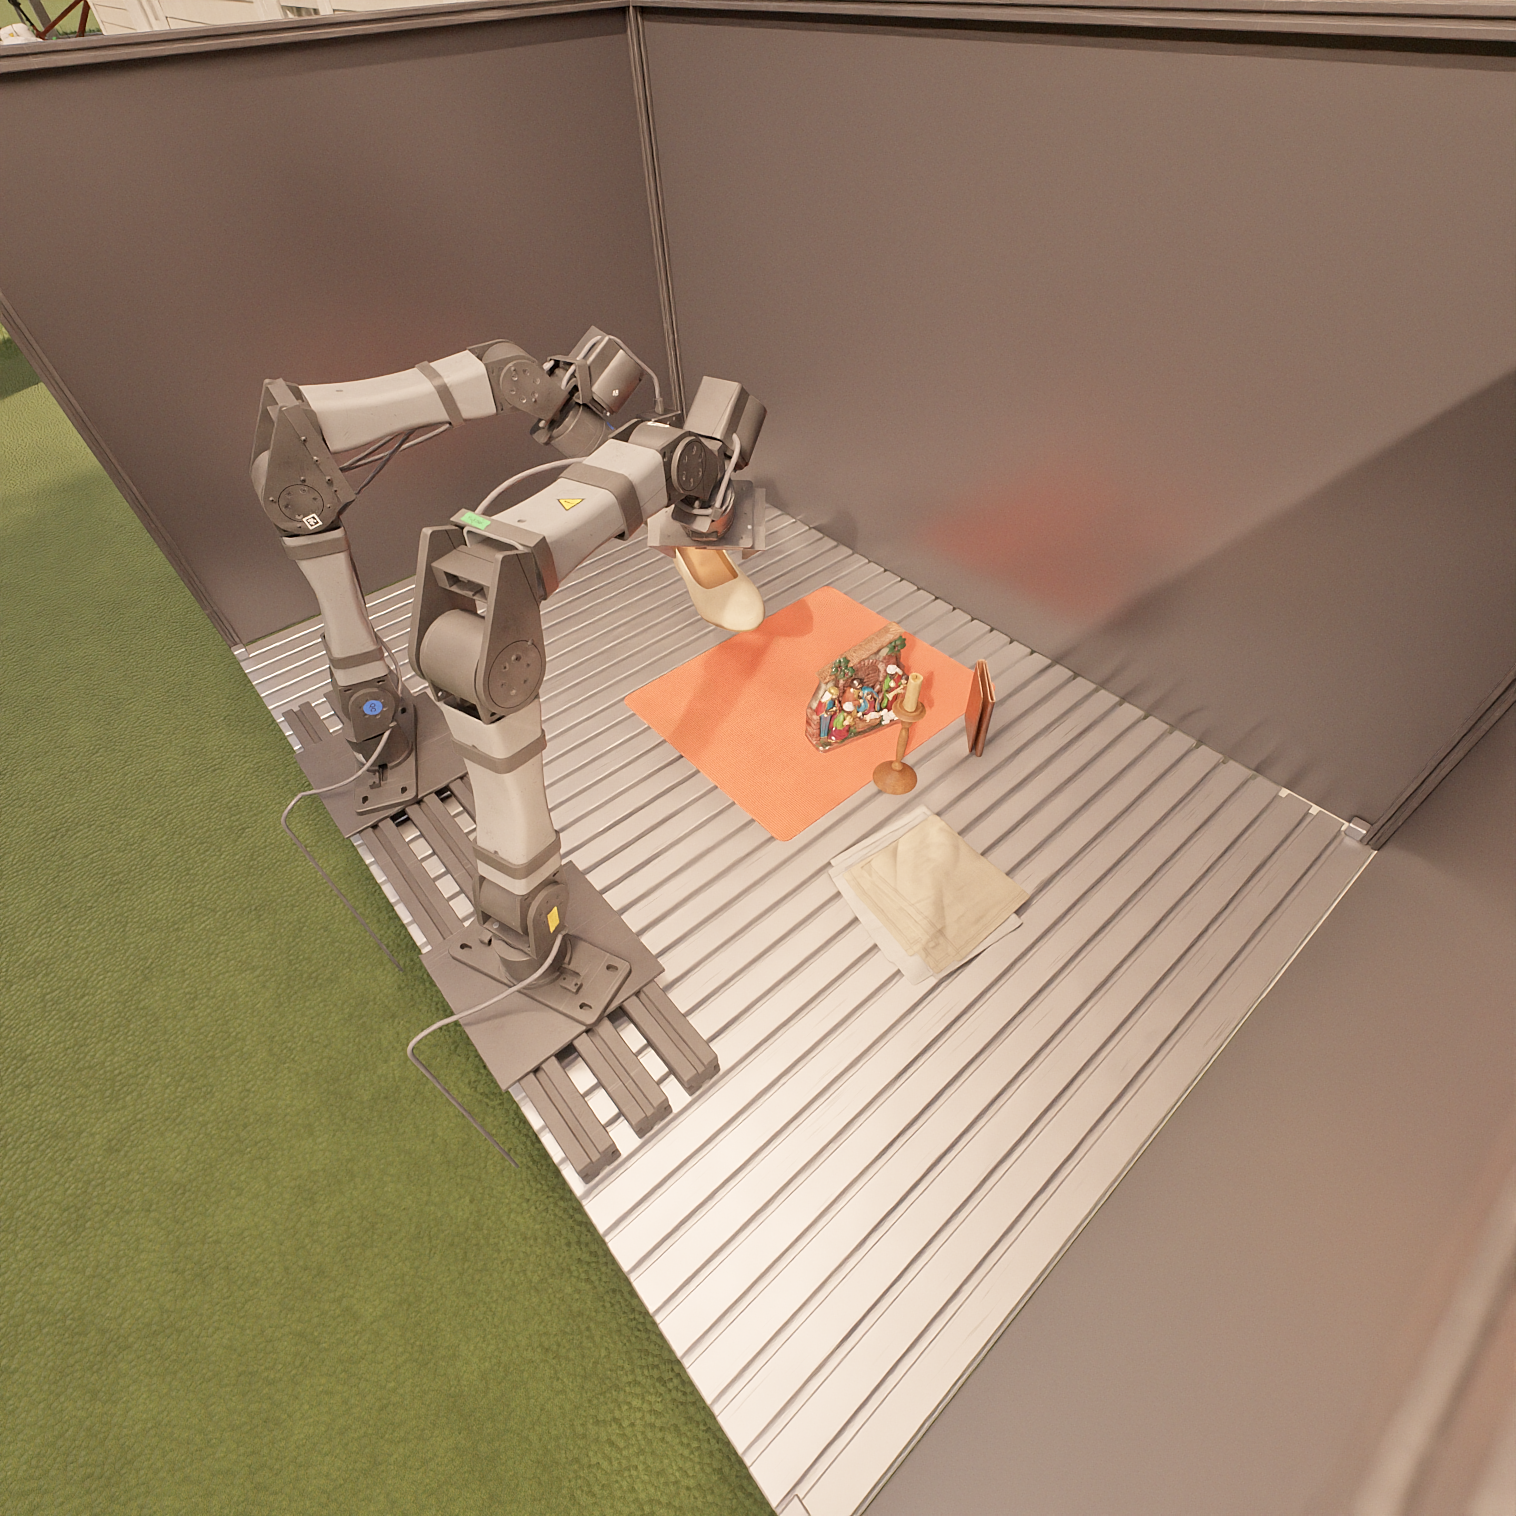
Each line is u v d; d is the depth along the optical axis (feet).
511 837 2.223
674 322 4.837
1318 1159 0.691
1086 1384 0.837
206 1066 5.018
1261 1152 0.917
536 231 4.101
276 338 3.624
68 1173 4.607
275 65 3.137
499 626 1.806
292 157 3.320
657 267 4.622
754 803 3.362
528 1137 4.648
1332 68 2.116
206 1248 4.314
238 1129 4.742
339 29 3.155
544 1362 3.914
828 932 2.932
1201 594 3.160
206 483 3.754
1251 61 2.233
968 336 3.366
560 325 4.451
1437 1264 0.212
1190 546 3.093
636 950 2.742
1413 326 2.258
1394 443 2.431
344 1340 4.007
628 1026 2.710
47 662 7.962
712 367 4.814
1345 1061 0.879
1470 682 2.602
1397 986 0.928
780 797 3.379
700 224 4.259
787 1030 2.681
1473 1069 0.526
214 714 7.325
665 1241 2.297
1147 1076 2.568
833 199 3.532
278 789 6.643
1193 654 3.323
